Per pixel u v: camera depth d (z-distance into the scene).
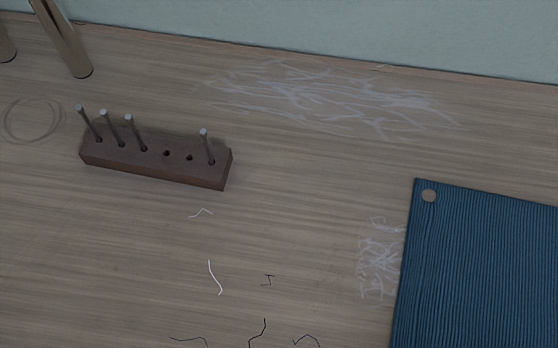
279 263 0.555
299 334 0.525
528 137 0.619
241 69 0.656
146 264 0.553
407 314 0.532
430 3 0.575
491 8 0.569
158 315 0.532
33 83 0.644
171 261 0.555
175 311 0.534
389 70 0.658
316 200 0.584
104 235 0.566
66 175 0.595
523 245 0.563
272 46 0.677
